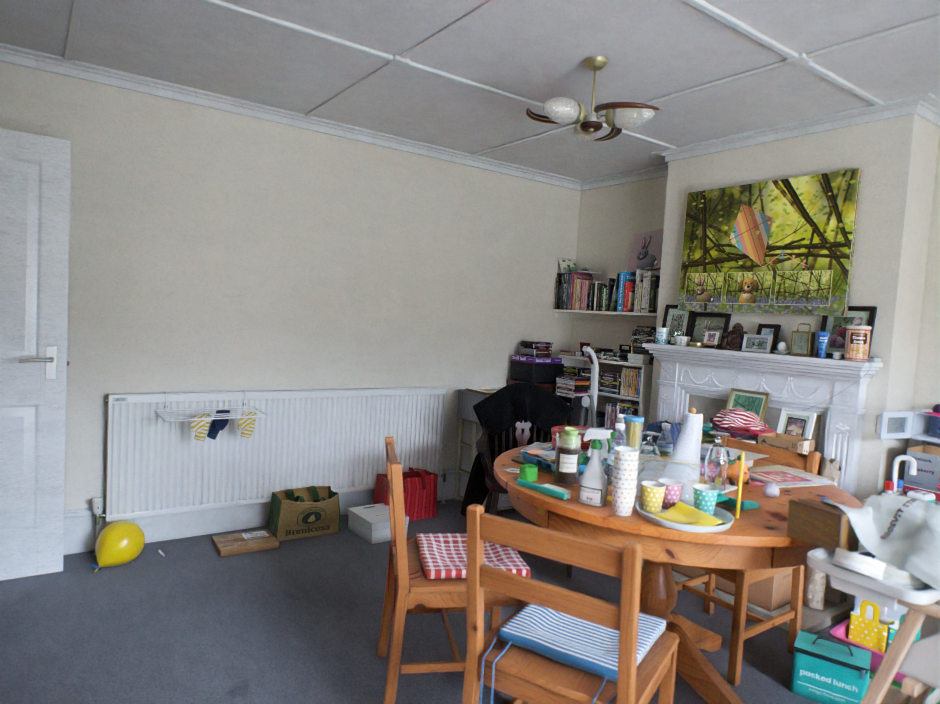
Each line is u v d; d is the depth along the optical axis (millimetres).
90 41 2704
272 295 3630
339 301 3869
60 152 2781
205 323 3433
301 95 3252
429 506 4024
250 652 2355
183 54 2792
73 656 2258
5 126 2864
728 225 3524
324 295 3811
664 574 2286
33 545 2847
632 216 4523
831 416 3035
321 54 2706
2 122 2857
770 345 3226
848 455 2969
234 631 2498
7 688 2054
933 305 3012
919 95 2746
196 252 3377
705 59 2529
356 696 2126
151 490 3265
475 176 4368
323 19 2373
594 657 1555
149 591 2793
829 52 2361
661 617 2295
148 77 3111
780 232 3279
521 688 1541
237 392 3477
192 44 2676
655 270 4352
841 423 2997
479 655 1596
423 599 1987
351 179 3847
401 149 4006
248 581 2953
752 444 2745
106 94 3079
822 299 3096
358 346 3968
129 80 3107
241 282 3524
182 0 2284
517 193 4592
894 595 1395
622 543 1820
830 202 3077
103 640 2375
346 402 3857
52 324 2818
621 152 3982
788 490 2206
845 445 2983
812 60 2478
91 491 3186
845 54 2407
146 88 3162
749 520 1830
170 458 3306
